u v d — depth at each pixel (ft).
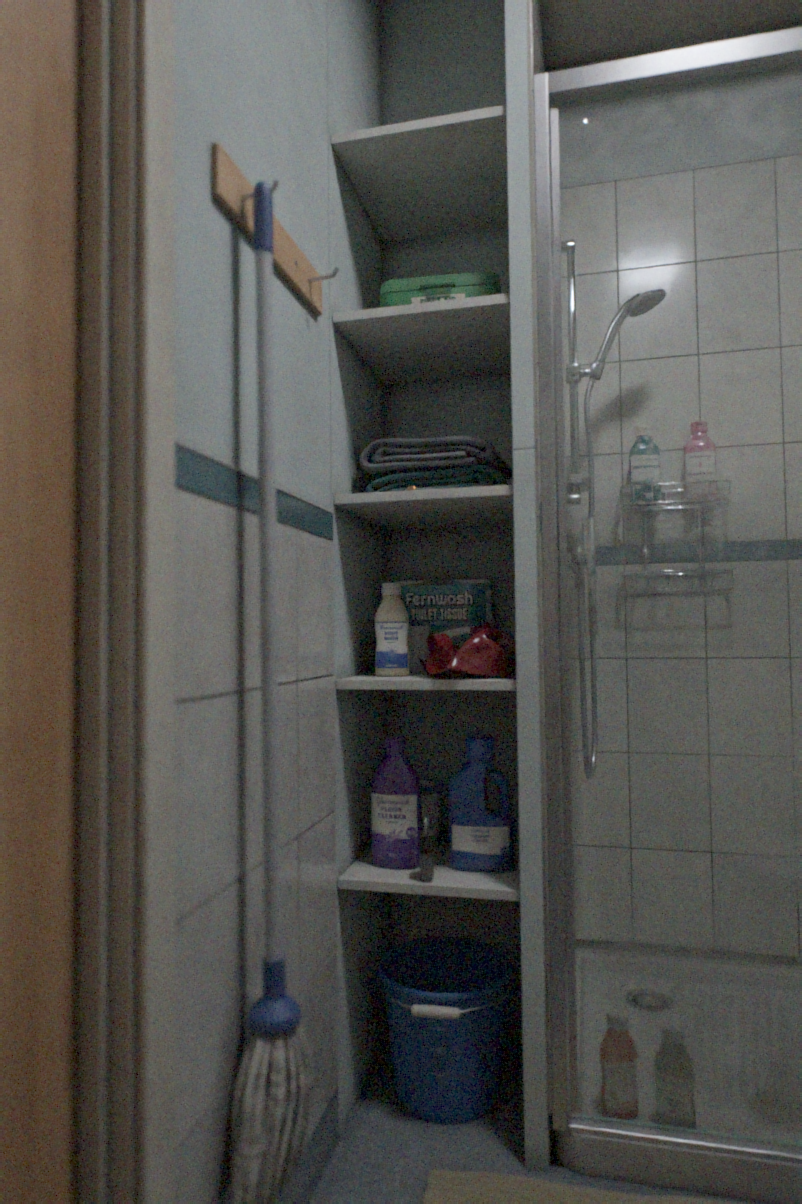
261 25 3.817
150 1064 2.617
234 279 3.460
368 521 5.506
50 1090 2.465
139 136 2.719
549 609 4.386
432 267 5.963
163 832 2.726
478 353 5.361
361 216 5.491
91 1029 2.579
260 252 3.401
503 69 5.883
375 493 4.688
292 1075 3.190
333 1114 4.487
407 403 5.973
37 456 2.467
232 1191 3.057
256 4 3.763
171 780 2.785
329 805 4.520
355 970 4.989
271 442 3.378
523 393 4.456
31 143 2.470
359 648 5.224
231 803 3.289
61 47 2.623
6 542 2.327
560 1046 4.291
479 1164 4.344
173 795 2.797
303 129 4.373
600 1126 4.255
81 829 2.613
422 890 4.537
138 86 2.727
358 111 5.471
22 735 2.376
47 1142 2.447
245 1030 3.384
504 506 4.918
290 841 3.928
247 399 3.568
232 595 3.339
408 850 4.811
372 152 4.927
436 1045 4.666
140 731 2.639
